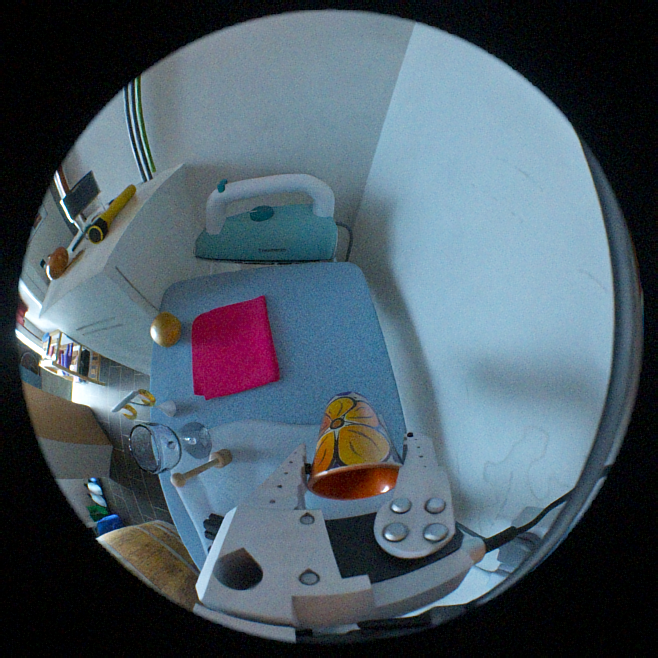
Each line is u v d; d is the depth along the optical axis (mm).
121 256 132
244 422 193
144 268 189
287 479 62
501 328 150
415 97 130
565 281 67
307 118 222
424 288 278
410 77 101
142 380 857
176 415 177
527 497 64
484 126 75
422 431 302
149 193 163
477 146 103
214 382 202
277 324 252
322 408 216
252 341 232
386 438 82
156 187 171
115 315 174
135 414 114
